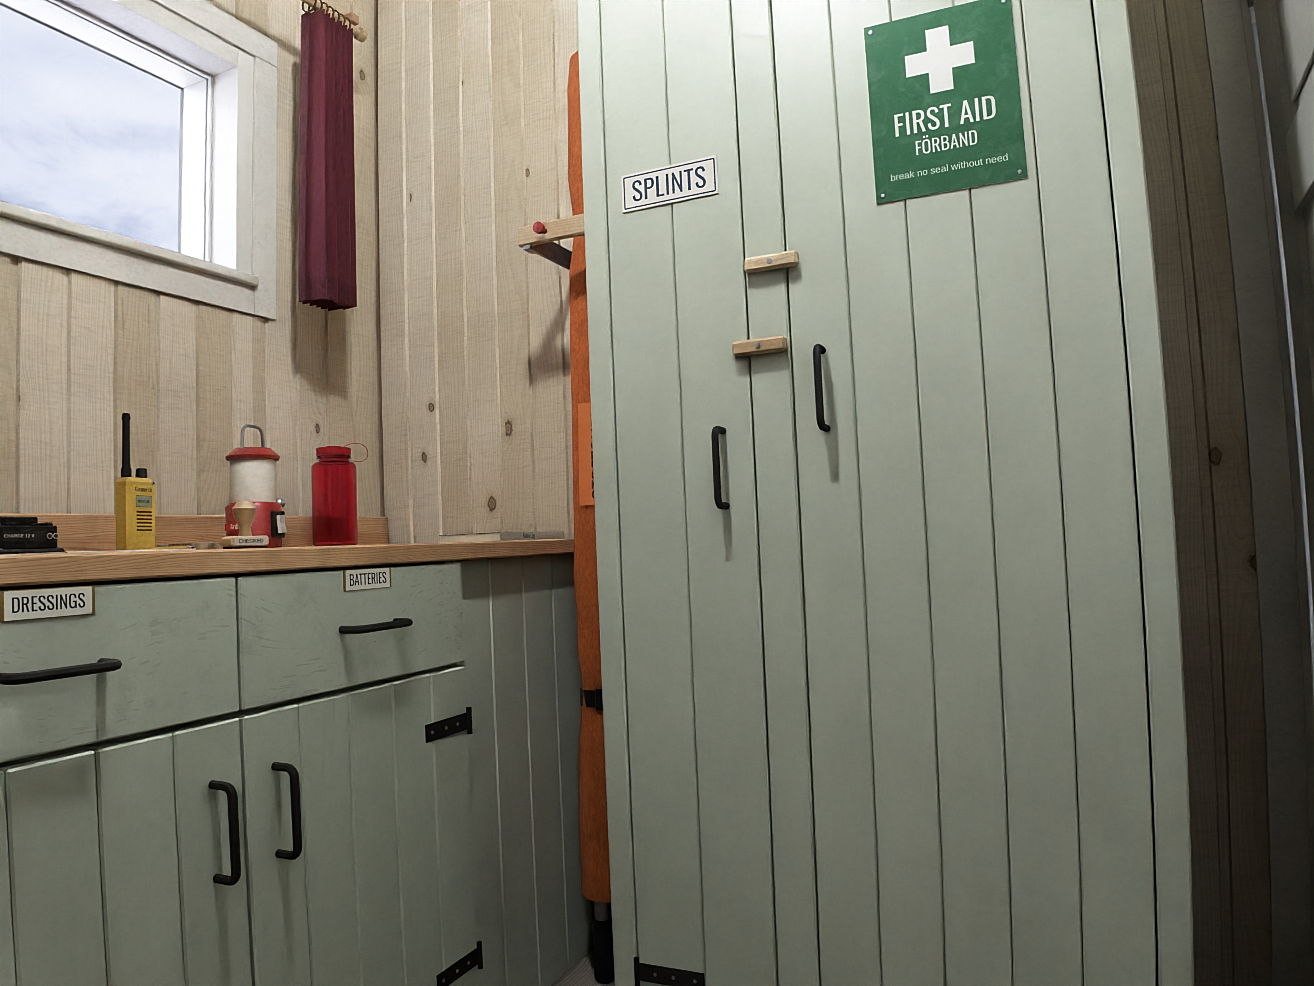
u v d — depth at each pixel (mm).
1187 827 1056
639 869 1355
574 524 1766
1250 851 1392
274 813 1107
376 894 1259
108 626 925
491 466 2013
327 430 1995
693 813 1322
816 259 1270
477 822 1521
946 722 1179
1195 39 1457
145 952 931
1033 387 1147
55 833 855
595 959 1704
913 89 1218
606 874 1673
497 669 1604
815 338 1268
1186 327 1456
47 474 1410
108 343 1527
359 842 1237
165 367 1622
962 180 1188
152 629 972
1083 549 1117
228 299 1751
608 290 1407
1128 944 1078
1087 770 1106
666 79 1381
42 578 861
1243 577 1411
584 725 1719
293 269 1930
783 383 1284
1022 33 1163
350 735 1238
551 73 1981
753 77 1316
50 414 1420
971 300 1182
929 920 1178
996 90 1172
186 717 1003
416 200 2126
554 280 1960
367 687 1285
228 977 1023
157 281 1606
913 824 1192
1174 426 1460
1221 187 1438
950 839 1171
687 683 1332
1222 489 1428
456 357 2062
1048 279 1143
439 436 2083
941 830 1178
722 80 1337
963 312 1185
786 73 1296
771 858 1273
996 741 1152
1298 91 1234
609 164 1412
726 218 1328
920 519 1201
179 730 1000
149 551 975
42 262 1414
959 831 1167
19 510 1366
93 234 1479
